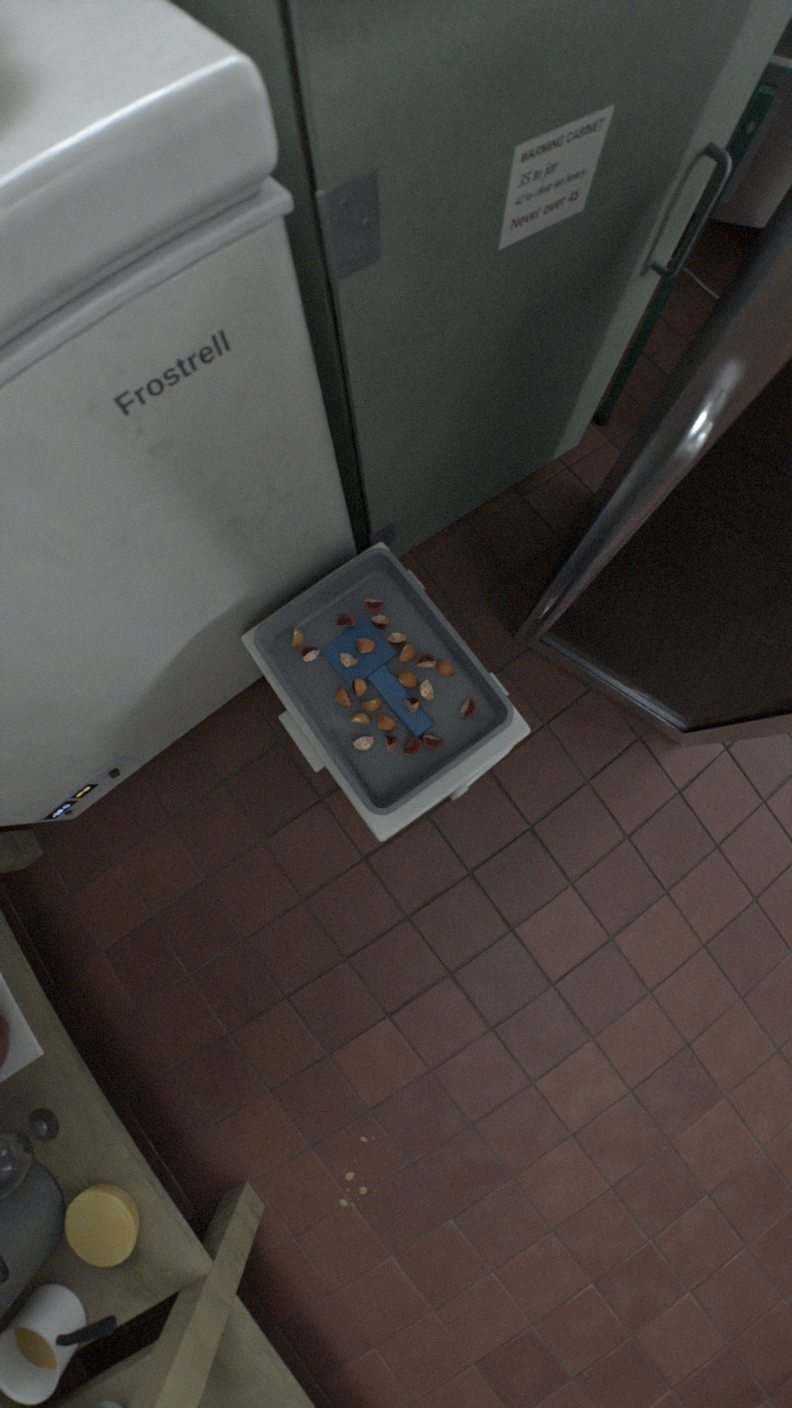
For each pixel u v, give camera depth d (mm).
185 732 945
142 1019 893
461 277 426
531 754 955
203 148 204
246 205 249
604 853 913
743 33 336
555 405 787
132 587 486
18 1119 683
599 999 863
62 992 908
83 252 213
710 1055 828
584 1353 732
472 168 329
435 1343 750
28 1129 680
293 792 964
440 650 657
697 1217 770
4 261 196
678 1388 709
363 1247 792
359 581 676
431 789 629
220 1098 859
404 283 397
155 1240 641
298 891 932
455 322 479
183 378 320
